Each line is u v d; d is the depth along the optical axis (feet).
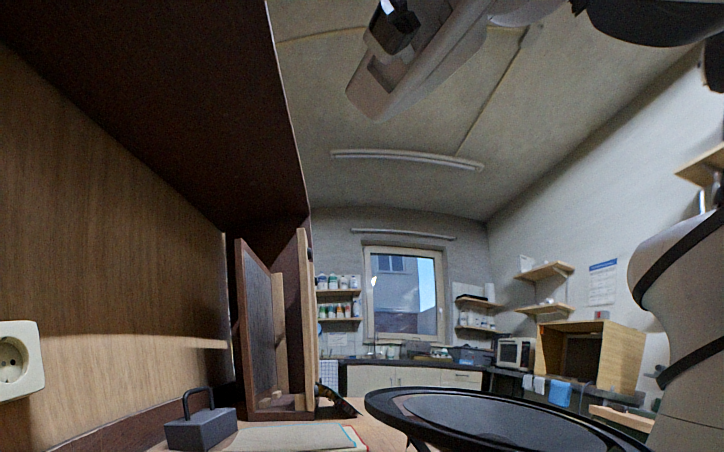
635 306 1.375
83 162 0.378
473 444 0.234
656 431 0.319
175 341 1.343
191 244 1.306
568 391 2.569
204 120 0.470
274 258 1.689
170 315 1.255
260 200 1.244
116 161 0.503
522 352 4.105
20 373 0.420
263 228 1.583
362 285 7.008
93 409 0.813
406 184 4.151
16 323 0.347
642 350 1.418
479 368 5.616
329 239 6.516
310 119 2.283
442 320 7.154
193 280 1.427
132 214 0.742
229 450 0.903
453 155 2.545
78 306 0.648
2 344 0.345
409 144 2.610
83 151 0.351
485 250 5.321
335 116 2.166
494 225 4.470
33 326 0.401
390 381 6.446
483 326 6.111
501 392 6.574
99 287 0.721
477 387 5.906
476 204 4.075
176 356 1.373
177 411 1.337
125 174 0.585
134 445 1.001
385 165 3.523
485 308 6.235
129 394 1.019
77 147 0.323
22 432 0.505
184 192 0.997
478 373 5.746
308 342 1.219
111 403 0.911
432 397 0.632
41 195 0.315
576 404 3.305
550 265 2.708
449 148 2.381
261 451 0.899
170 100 0.333
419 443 0.557
